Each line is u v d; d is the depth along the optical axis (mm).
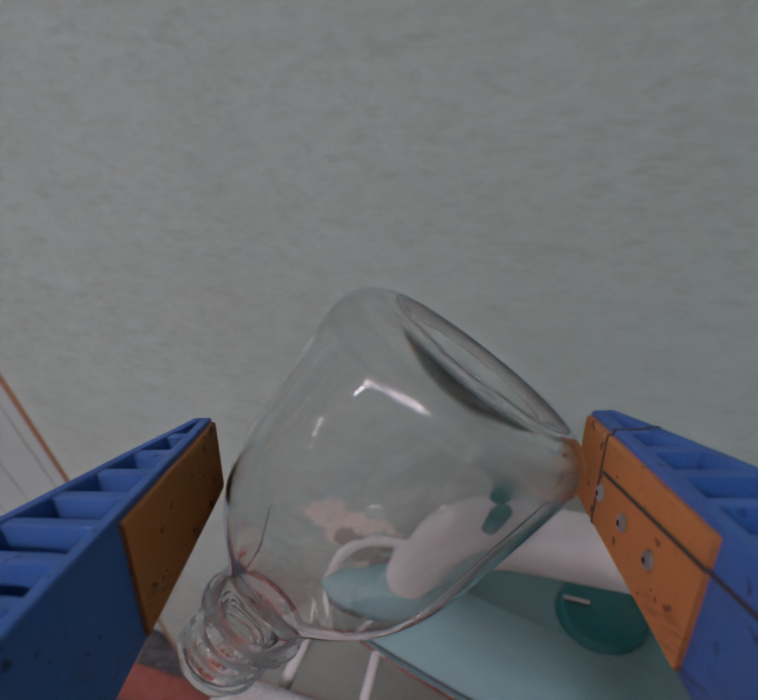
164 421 511
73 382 514
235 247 343
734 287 265
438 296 321
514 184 263
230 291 371
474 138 255
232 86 273
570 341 314
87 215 363
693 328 286
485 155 258
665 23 206
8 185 367
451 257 301
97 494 99
